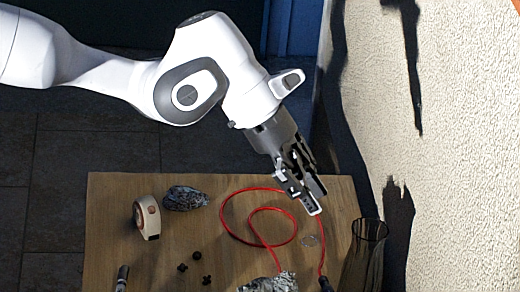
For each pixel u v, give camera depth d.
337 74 2.920
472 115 1.808
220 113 3.997
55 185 3.597
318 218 2.379
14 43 1.616
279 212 2.394
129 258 2.239
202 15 1.736
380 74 2.444
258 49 4.271
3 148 3.727
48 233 3.411
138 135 3.850
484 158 1.745
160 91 1.703
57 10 4.201
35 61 1.630
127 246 2.267
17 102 3.944
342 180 2.502
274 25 4.268
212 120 3.958
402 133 2.247
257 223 2.359
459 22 1.885
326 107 3.065
